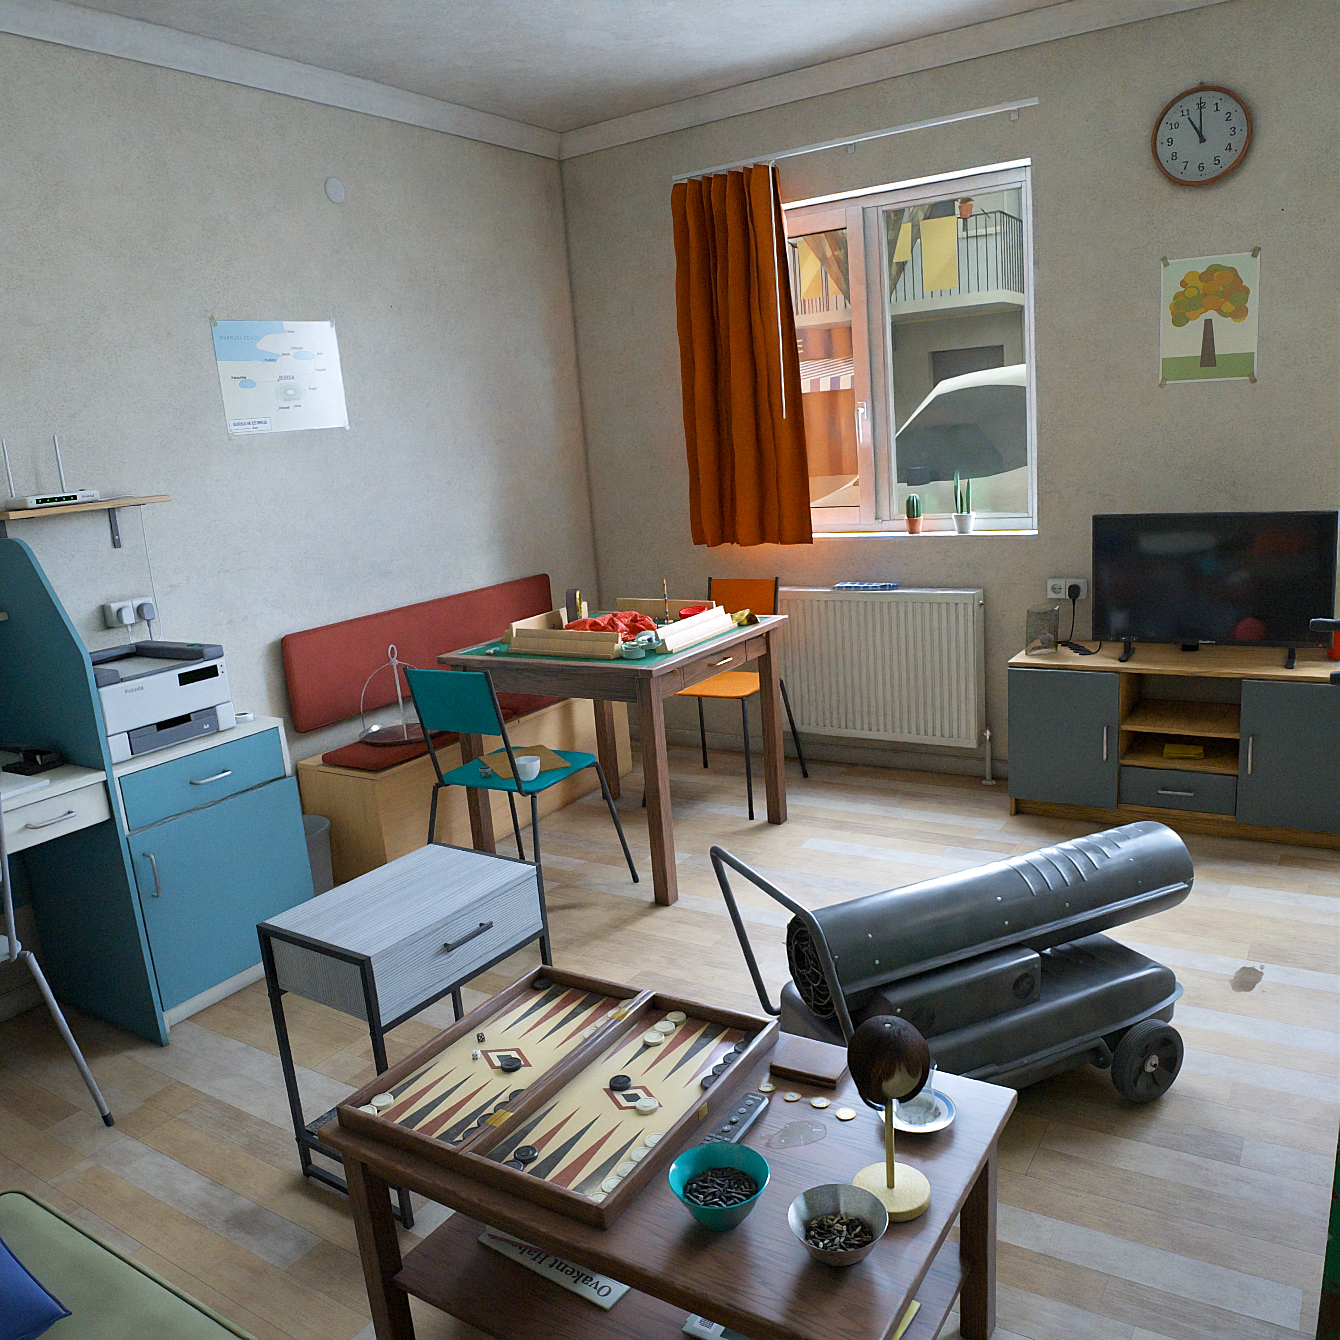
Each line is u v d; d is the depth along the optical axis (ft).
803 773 14.536
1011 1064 6.842
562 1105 5.367
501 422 14.730
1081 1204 6.344
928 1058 4.360
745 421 14.153
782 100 13.434
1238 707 11.995
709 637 11.593
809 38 11.954
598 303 15.611
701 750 16.173
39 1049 9.014
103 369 10.059
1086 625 12.920
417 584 13.605
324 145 12.008
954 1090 5.267
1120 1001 7.163
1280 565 10.956
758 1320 3.990
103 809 8.450
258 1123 7.798
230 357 11.190
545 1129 5.185
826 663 14.447
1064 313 12.266
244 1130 7.723
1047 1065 6.995
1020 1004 6.942
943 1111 5.046
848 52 12.515
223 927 9.491
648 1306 5.220
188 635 10.979
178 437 10.757
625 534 16.260
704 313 14.197
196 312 10.833
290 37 10.640
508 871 7.346
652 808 10.768
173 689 9.190
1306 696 10.579
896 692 13.993
